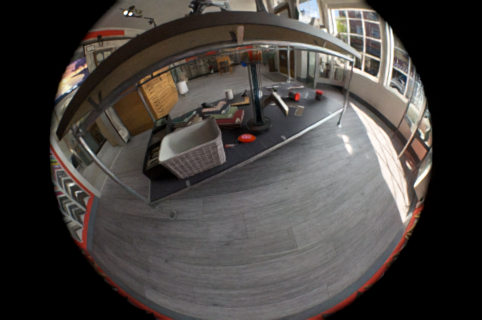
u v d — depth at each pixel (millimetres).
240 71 3939
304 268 324
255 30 277
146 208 689
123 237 450
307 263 342
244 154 627
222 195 744
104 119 1061
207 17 142
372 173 564
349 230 381
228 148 677
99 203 657
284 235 501
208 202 716
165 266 369
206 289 286
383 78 637
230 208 672
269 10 1747
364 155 707
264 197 693
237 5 1892
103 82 124
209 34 243
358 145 802
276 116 842
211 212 664
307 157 846
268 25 205
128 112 1354
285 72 2778
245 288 296
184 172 544
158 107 1621
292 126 735
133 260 323
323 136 973
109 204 676
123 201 725
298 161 837
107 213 585
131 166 1071
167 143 585
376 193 441
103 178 997
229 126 791
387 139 717
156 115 1561
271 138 683
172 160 454
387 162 545
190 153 466
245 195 723
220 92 2248
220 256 457
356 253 242
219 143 507
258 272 367
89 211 419
